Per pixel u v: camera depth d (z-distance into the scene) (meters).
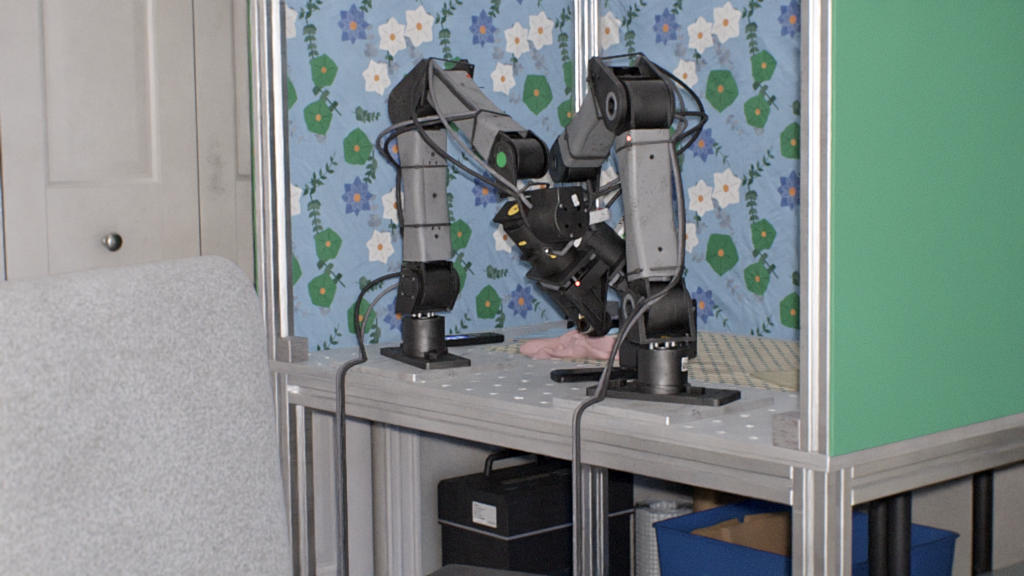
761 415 2.072
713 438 1.939
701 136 2.882
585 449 2.118
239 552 1.615
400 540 3.321
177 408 1.549
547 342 2.634
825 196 1.795
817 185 1.813
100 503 1.448
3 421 1.354
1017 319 2.047
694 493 3.669
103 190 2.895
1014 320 2.042
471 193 2.910
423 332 2.474
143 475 1.501
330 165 2.705
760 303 2.812
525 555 3.255
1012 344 2.043
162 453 1.526
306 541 2.650
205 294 1.598
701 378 2.366
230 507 1.608
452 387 2.322
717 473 1.965
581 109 2.292
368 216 2.763
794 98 2.727
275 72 2.587
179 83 2.979
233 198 3.067
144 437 1.506
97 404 1.453
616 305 3.055
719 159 2.856
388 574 3.318
